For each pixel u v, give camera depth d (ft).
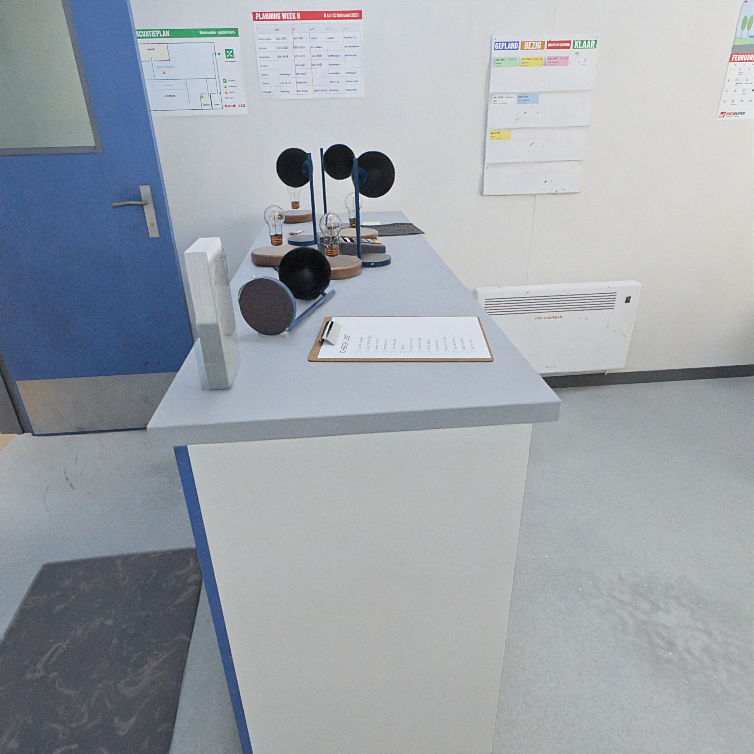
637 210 8.160
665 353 9.308
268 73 6.957
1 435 8.420
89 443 8.139
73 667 4.755
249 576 2.857
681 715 4.263
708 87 7.478
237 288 4.381
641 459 7.409
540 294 8.235
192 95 6.995
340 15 6.744
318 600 2.978
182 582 5.607
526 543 6.014
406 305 3.876
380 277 4.576
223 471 2.549
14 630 5.122
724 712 4.275
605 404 8.829
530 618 5.118
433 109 7.312
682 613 5.126
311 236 5.993
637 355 9.280
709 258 8.601
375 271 4.759
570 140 7.594
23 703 4.470
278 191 7.612
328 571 2.888
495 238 8.169
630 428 8.141
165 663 4.769
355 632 3.118
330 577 2.909
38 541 6.238
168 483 7.183
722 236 8.456
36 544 6.194
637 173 7.917
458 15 6.856
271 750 3.553
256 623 3.017
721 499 6.608
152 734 4.216
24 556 6.025
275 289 3.243
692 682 4.506
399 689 3.383
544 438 7.950
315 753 3.609
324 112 7.218
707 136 7.767
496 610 3.135
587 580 5.516
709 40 7.221
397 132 7.402
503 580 3.030
